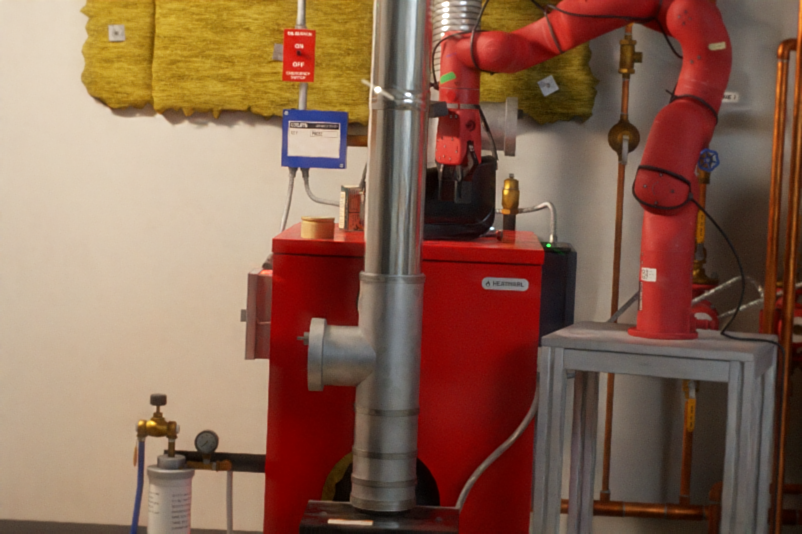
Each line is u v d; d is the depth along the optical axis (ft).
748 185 14.974
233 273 15.168
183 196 15.135
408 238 11.177
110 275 15.204
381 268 11.182
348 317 11.893
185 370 15.242
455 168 12.100
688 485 14.713
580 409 12.265
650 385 15.122
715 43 11.292
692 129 11.175
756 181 14.969
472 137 11.849
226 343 15.214
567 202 15.033
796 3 14.852
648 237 11.548
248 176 15.105
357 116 14.896
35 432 15.323
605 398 15.142
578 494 12.328
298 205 15.109
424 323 11.880
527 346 11.868
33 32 15.076
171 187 15.133
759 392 11.941
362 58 14.829
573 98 14.797
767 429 11.918
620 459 15.175
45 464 15.340
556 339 11.343
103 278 15.208
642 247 11.604
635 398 15.134
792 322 12.124
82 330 15.246
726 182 14.978
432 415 11.923
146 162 15.124
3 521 15.375
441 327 11.878
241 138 15.083
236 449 15.277
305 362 11.925
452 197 12.110
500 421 11.911
